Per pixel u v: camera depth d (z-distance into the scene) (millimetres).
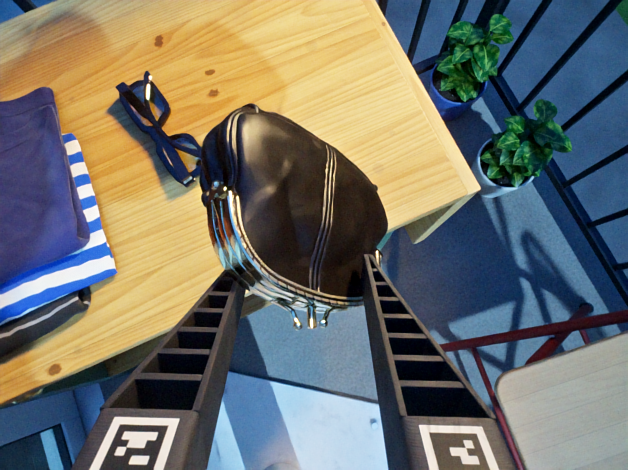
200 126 464
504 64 1097
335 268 188
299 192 176
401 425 110
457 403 124
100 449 100
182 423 107
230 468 1069
